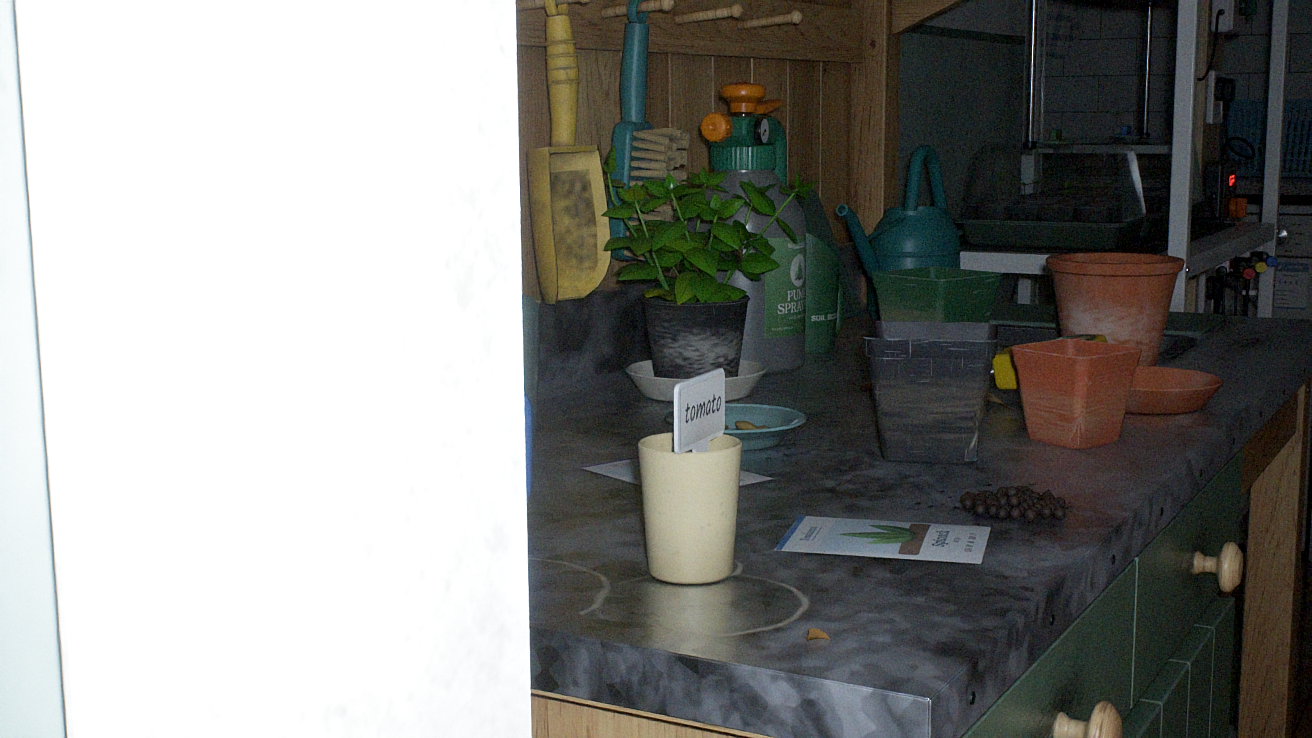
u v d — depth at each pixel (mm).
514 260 295
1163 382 1345
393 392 267
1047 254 1976
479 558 292
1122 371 1145
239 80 231
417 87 267
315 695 256
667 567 824
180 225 224
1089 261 1493
